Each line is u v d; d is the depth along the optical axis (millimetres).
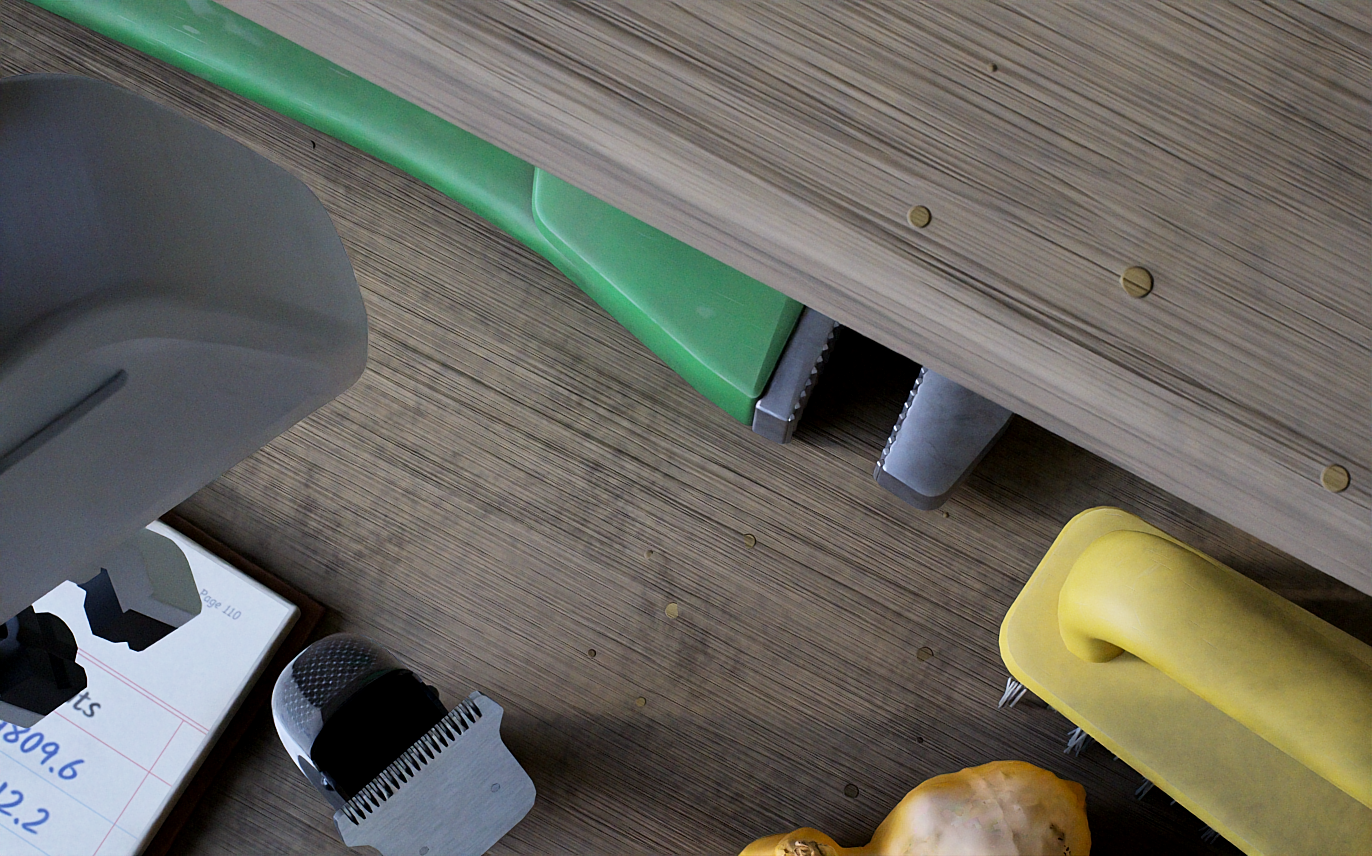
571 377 862
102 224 543
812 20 383
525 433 859
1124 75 382
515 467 857
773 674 846
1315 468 372
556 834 837
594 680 845
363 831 669
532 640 847
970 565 853
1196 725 809
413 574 851
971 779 807
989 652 848
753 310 836
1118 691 810
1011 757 843
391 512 854
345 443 858
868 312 387
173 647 834
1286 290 377
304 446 858
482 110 390
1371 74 383
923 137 380
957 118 381
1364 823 804
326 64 855
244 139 875
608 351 864
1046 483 858
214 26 857
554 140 387
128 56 880
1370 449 373
